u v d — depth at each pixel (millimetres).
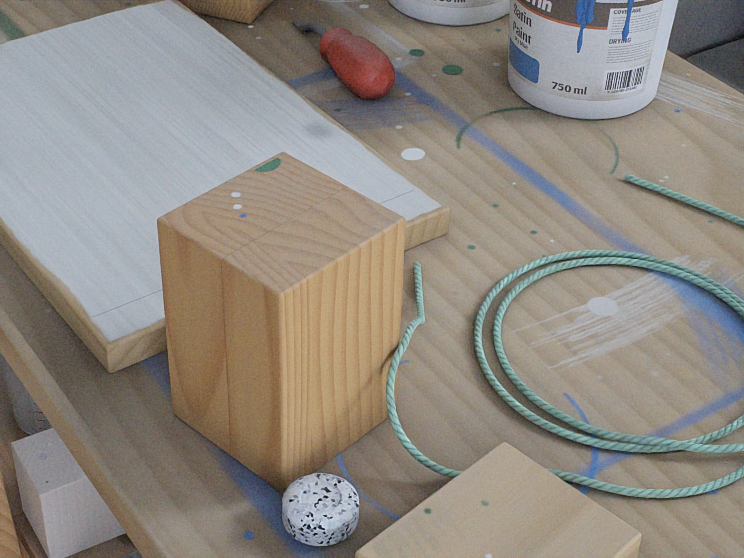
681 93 813
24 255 650
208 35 821
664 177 741
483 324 639
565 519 516
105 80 776
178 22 833
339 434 562
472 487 528
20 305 642
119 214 674
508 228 700
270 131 738
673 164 751
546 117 787
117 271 638
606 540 508
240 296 507
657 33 762
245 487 554
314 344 519
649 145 766
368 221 525
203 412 566
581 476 559
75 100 758
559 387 606
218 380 546
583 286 664
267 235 517
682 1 1664
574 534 510
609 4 736
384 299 542
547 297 657
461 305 650
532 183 733
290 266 502
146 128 737
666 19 762
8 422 1221
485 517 516
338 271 509
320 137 734
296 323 503
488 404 597
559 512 519
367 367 555
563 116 789
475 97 803
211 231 518
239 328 517
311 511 526
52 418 602
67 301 621
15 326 630
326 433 554
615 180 738
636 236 698
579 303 653
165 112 751
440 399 598
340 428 561
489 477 532
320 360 527
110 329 605
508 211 712
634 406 598
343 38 804
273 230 519
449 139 766
